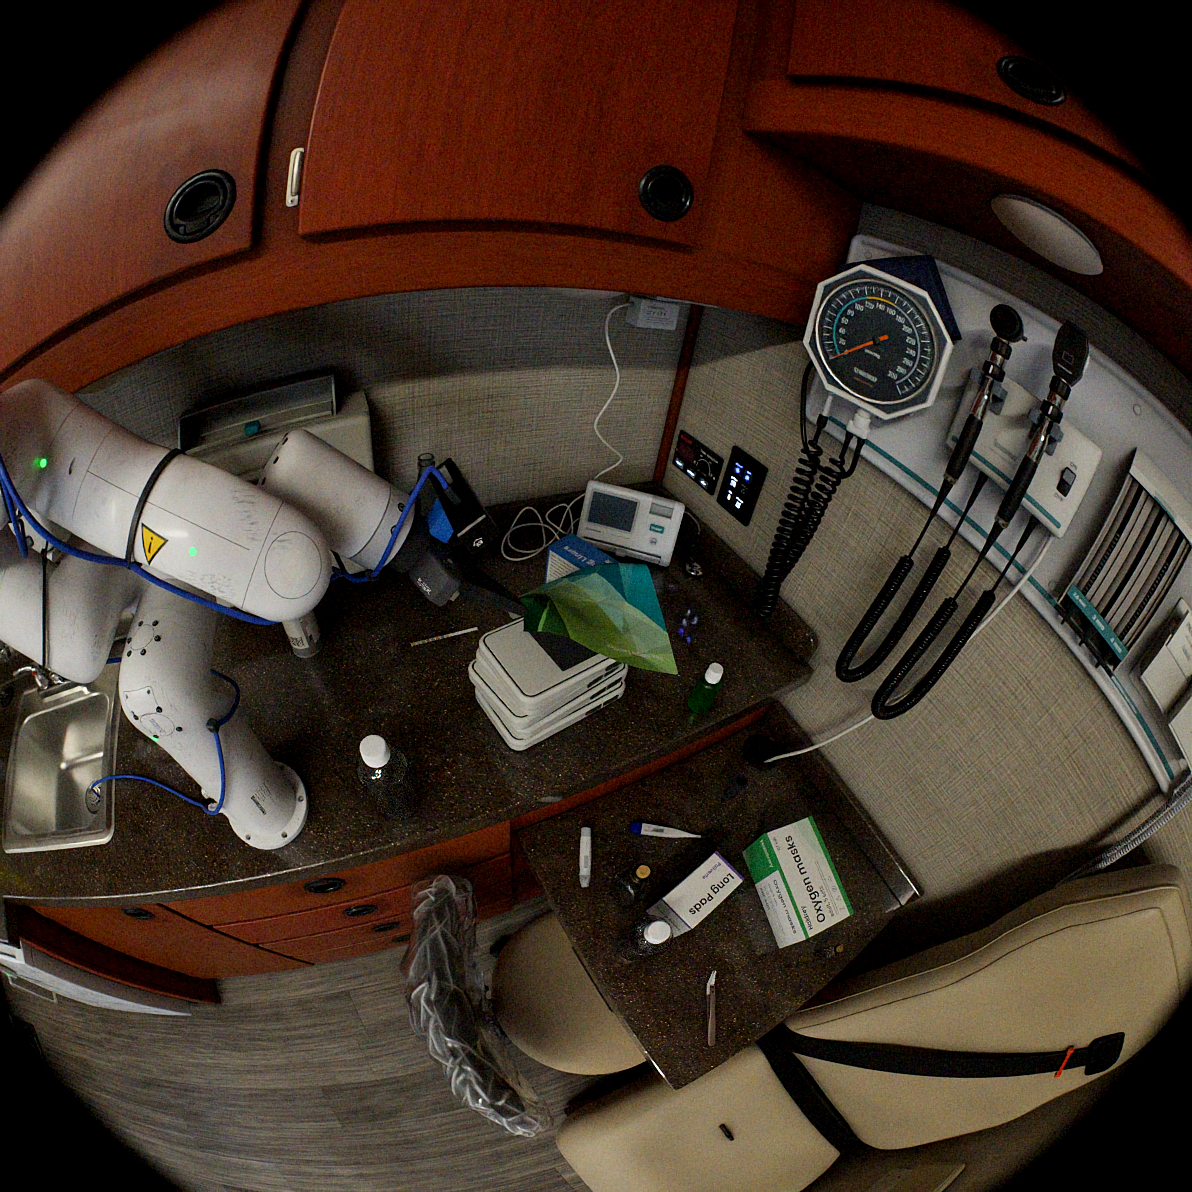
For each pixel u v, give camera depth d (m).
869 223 0.422
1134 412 0.194
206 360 0.451
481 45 0.153
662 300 0.542
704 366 0.835
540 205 0.300
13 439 0.087
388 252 0.290
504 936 1.136
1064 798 0.358
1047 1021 0.180
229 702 0.367
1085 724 0.335
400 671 0.673
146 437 0.455
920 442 0.493
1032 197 0.115
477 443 0.802
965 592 0.501
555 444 0.882
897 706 0.567
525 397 0.783
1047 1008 0.193
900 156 0.200
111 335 0.182
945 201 0.245
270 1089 0.541
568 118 0.240
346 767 0.548
